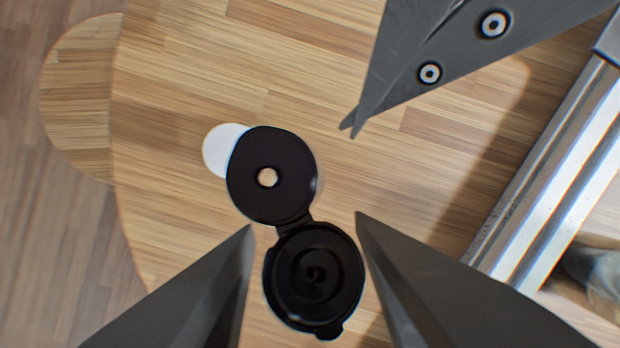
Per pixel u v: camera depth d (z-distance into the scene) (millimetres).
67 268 1341
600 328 277
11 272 1339
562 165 224
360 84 258
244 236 101
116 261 1341
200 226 266
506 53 66
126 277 1347
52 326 1360
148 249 267
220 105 258
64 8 1259
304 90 258
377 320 274
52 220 1324
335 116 260
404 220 268
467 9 64
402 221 268
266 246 268
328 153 262
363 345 276
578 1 57
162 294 72
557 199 226
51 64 562
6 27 1261
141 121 258
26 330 1360
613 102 221
